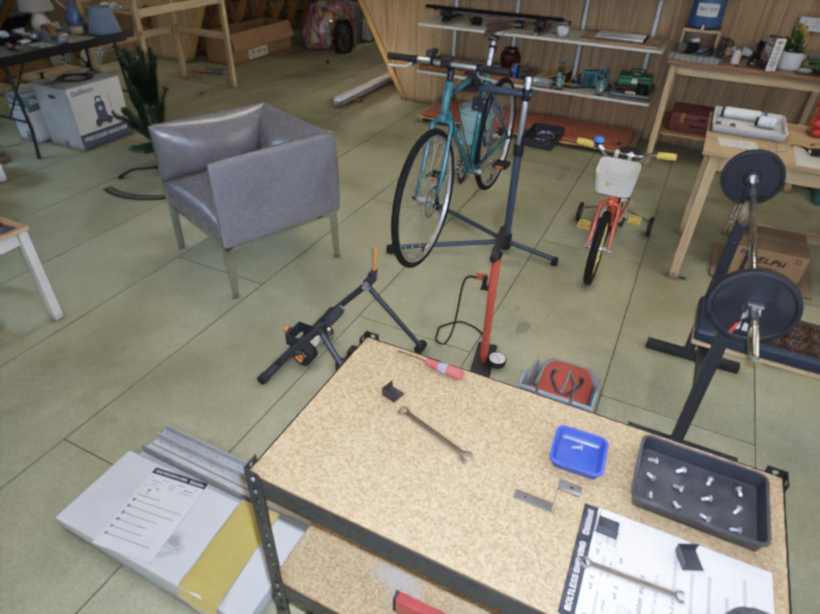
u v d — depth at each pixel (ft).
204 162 9.949
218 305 9.389
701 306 7.182
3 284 9.734
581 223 10.726
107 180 13.248
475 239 11.388
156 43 22.421
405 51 18.056
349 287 9.905
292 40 25.992
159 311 9.220
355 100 18.604
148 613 5.392
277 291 9.755
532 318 9.301
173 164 9.776
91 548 5.906
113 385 7.834
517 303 9.633
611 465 3.485
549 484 3.362
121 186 13.003
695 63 12.952
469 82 9.349
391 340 8.760
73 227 11.402
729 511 3.227
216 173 8.246
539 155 15.162
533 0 15.651
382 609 3.947
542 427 3.722
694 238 11.634
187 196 9.468
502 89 9.317
